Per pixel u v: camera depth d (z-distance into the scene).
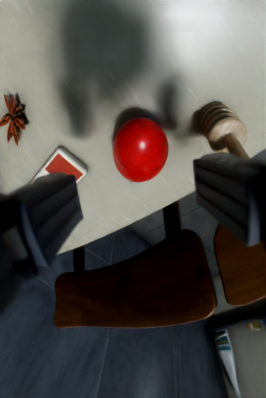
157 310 0.281
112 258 0.971
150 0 0.093
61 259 0.704
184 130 0.131
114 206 0.160
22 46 0.097
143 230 1.273
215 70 0.114
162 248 0.370
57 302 0.371
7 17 0.084
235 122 0.101
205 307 0.228
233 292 0.226
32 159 0.138
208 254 1.451
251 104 0.124
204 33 0.103
